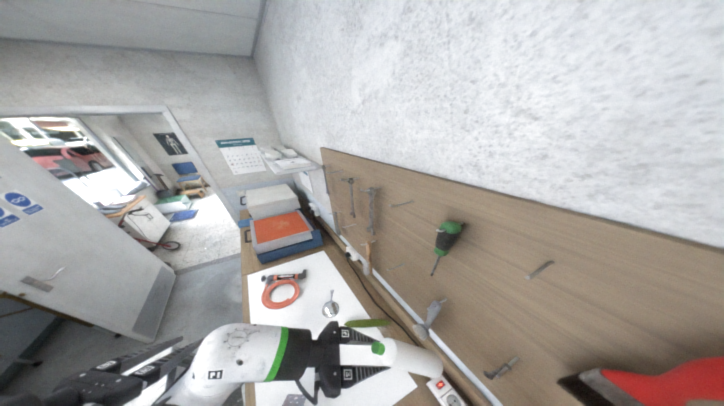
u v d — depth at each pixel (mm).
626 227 185
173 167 4623
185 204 4018
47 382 1276
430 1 266
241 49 1258
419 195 414
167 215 3640
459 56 262
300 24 609
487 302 366
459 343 504
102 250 1424
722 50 128
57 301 1035
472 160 302
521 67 213
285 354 343
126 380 301
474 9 229
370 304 888
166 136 4317
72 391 277
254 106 1580
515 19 203
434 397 585
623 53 158
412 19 297
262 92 1551
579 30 172
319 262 1166
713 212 152
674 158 157
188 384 323
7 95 1060
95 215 1505
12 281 909
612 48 162
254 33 1046
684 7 132
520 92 222
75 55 1082
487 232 309
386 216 577
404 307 778
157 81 1271
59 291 1064
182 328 1576
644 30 147
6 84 1040
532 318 300
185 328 1575
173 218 3465
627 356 218
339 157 711
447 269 430
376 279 919
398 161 457
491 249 315
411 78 339
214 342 317
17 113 1100
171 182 4855
